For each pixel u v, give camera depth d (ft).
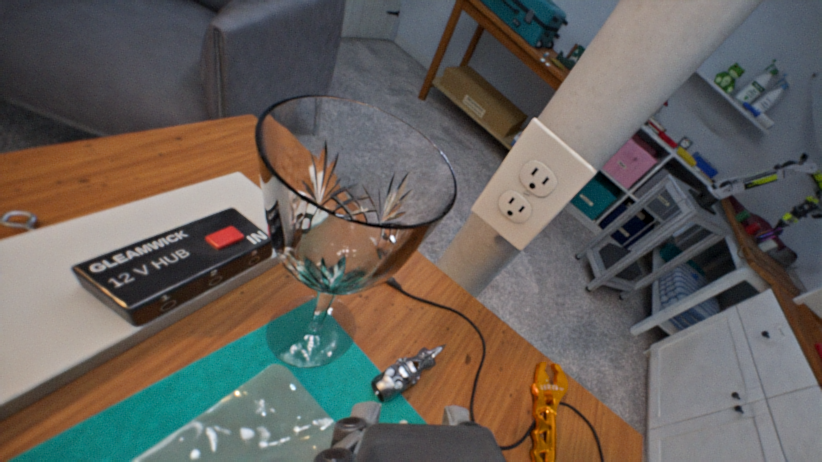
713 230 5.481
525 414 1.029
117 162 0.832
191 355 0.685
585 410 1.170
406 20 8.550
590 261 6.748
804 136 6.656
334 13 3.452
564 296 6.129
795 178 7.075
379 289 1.017
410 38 8.755
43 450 0.515
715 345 4.986
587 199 8.025
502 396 1.024
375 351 0.896
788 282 5.355
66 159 0.776
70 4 2.374
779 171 4.924
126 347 0.630
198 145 0.980
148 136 0.915
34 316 0.562
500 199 1.001
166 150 0.919
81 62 2.288
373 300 0.984
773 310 4.534
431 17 8.269
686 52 0.800
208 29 2.033
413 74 8.350
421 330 1.010
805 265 6.299
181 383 0.645
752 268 4.935
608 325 6.331
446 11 8.059
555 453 0.969
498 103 7.736
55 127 3.259
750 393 3.980
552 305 5.779
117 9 2.547
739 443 3.707
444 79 7.474
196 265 0.671
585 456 1.055
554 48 7.570
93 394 0.583
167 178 0.875
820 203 5.214
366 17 7.632
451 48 8.474
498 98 7.943
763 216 7.691
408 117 6.968
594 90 0.901
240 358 0.719
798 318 4.322
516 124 7.730
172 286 0.629
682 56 0.807
